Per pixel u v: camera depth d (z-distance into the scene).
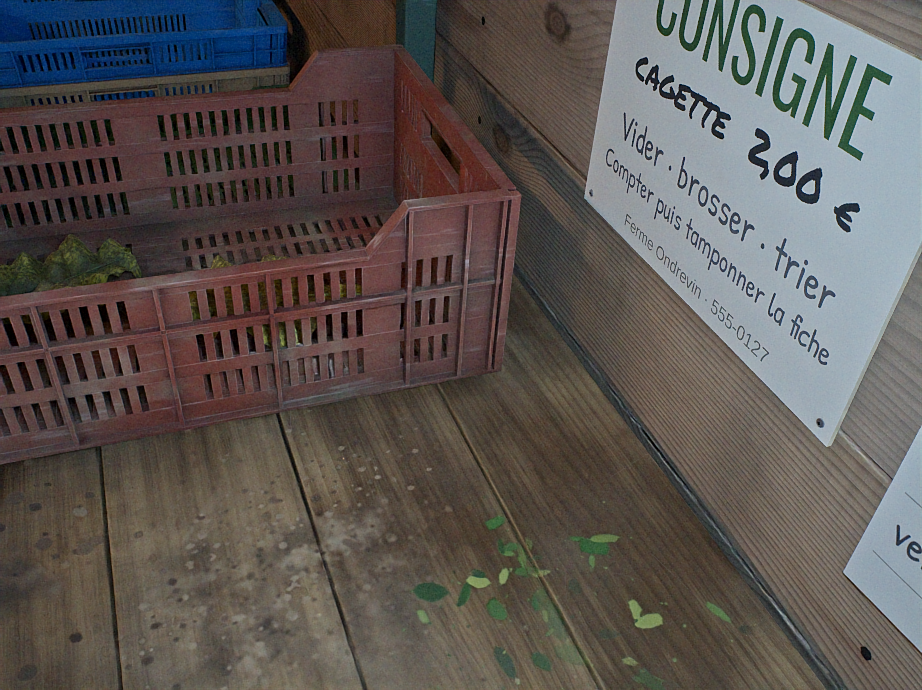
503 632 0.519
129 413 0.607
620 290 0.687
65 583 0.526
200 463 0.609
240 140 0.806
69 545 0.548
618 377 0.717
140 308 0.557
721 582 0.557
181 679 0.482
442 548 0.565
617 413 0.678
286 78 1.615
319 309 0.600
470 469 0.622
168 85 1.542
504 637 0.516
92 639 0.498
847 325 0.457
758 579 0.592
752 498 0.575
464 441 0.644
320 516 0.579
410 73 0.763
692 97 0.544
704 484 0.626
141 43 1.481
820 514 0.514
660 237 0.608
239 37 1.537
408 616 0.523
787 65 0.462
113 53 1.822
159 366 0.590
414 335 0.652
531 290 0.853
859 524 0.485
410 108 0.785
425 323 0.648
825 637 0.531
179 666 0.488
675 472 0.666
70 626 0.504
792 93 0.463
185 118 1.522
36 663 0.484
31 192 0.769
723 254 0.545
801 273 0.482
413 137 0.791
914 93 0.392
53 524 0.560
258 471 0.607
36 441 0.593
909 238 0.409
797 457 0.524
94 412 0.623
